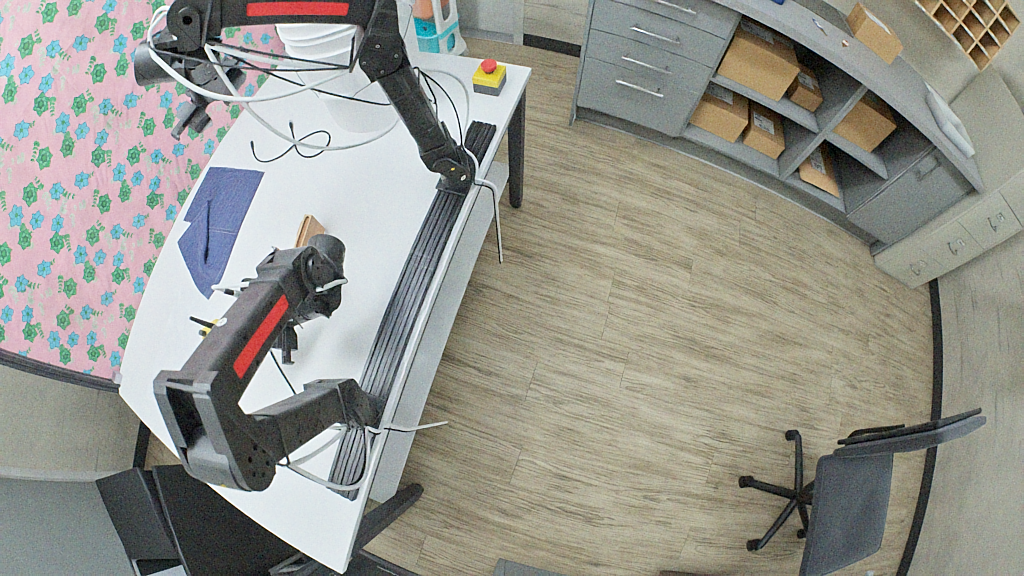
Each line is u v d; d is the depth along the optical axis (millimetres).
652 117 1461
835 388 1278
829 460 786
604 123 1689
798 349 1347
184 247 742
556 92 1785
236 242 745
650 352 1361
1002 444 515
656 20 1020
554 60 1875
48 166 308
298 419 357
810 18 811
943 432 390
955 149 674
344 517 563
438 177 786
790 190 1529
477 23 1930
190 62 268
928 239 1068
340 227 750
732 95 1395
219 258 729
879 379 1273
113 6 305
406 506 991
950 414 1000
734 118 1366
